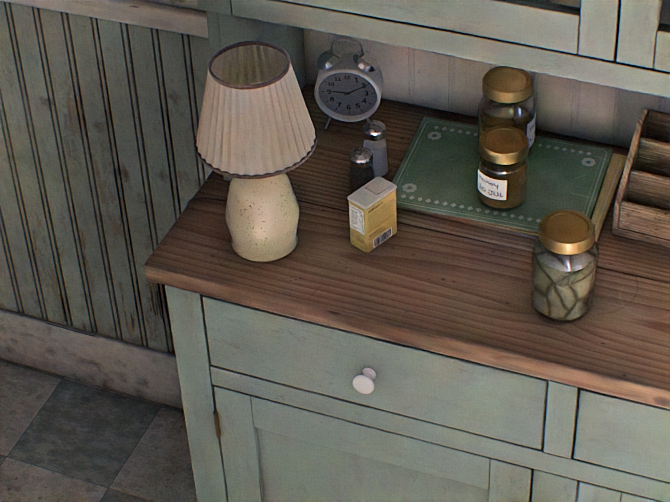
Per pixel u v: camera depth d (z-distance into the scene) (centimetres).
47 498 295.6
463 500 224.7
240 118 196.2
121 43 258.7
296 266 212.6
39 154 283.0
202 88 258.1
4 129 282.6
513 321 202.7
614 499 211.3
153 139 269.7
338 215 220.6
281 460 234.9
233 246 215.1
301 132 201.2
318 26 201.1
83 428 309.3
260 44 201.7
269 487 240.3
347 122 237.4
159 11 249.5
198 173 270.9
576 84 226.5
